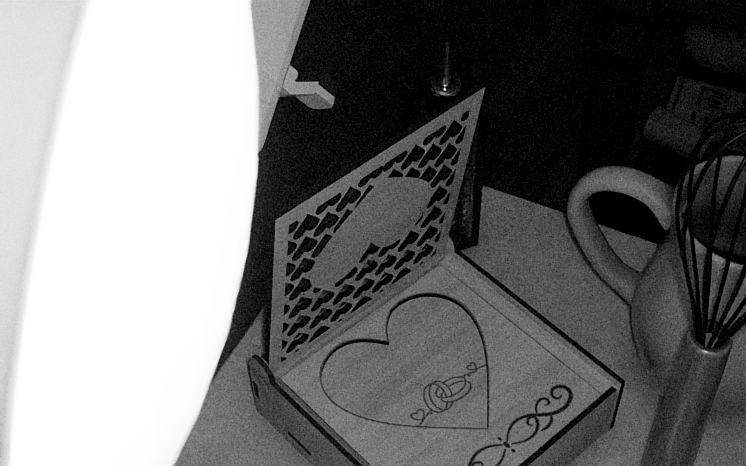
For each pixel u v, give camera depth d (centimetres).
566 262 80.7
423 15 228.4
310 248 62.1
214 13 8.0
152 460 8.3
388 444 67.0
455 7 229.9
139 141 7.0
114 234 6.9
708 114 183.3
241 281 184.5
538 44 222.0
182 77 7.5
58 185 6.4
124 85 6.8
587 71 216.6
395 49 221.6
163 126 7.2
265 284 184.1
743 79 189.0
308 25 226.8
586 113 135.1
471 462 66.1
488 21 226.8
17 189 5.8
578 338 76.4
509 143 204.2
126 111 6.9
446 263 75.6
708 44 188.0
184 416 8.8
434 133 63.6
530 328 71.9
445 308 73.9
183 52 7.5
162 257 7.4
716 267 62.3
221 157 8.2
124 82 6.8
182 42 7.5
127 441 7.7
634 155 201.8
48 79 5.9
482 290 73.9
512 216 83.6
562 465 69.4
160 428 8.2
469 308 73.4
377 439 67.2
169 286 7.6
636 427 71.8
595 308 78.0
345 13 229.2
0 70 5.7
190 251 7.8
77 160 6.5
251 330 77.3
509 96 212.3
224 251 8.5
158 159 7.2
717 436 71.2
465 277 74.7
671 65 217.6
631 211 164.1
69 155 6.4
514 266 80.6
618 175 68.1
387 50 221.4
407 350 71.8
